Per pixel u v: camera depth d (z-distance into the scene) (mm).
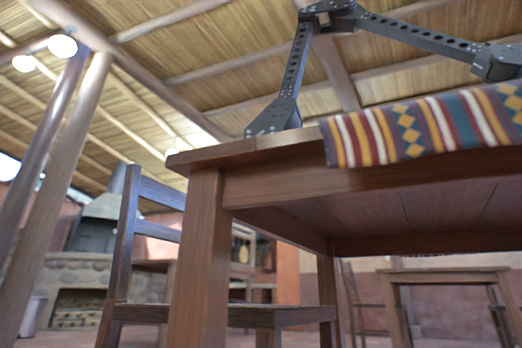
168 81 3029
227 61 2789
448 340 3688
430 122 371
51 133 2274
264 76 3039
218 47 2696
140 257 5661
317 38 2299
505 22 2407
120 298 750
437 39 697
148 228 916
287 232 823
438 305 3963
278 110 668
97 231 4978
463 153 414
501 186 627
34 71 3789
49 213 1806
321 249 1064
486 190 651
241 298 5782
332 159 402
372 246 1090
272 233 739
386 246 1072
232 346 2941
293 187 493
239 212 621
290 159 519
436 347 3097
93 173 5968
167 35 2575
